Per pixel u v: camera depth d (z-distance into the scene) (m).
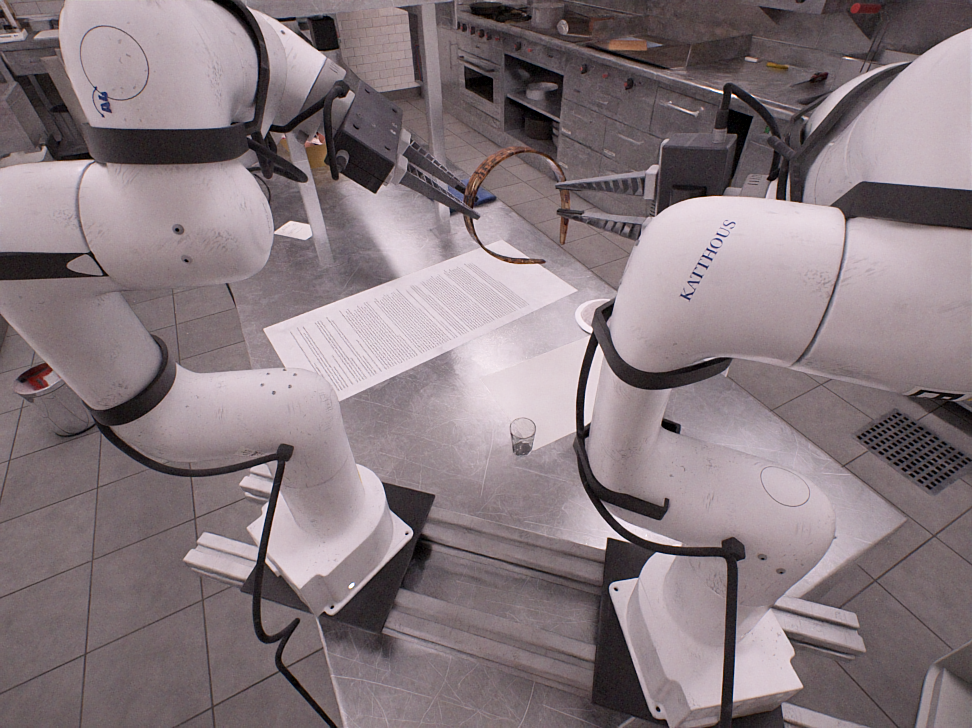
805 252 0.215
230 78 0.289
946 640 1.374
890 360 0.214
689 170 0.453
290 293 1.110
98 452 1.910
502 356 0.940
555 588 0.619
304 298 1.094
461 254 1.220
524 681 0.546
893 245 0.208
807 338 0.222
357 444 0.792
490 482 0.735
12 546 1.634
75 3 0.242
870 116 0.245
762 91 2.191
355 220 1.365
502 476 0.742
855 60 1.984
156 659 1.377
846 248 0.213
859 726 0.480
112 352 0.365
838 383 2.101
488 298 1.080
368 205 1.432
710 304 0.231
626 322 0.266
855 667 1.330
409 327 1.010
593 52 2.836
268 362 0.941
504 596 0.613
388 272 1.166
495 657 0.529
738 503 0.346
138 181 0.267
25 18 3.757
